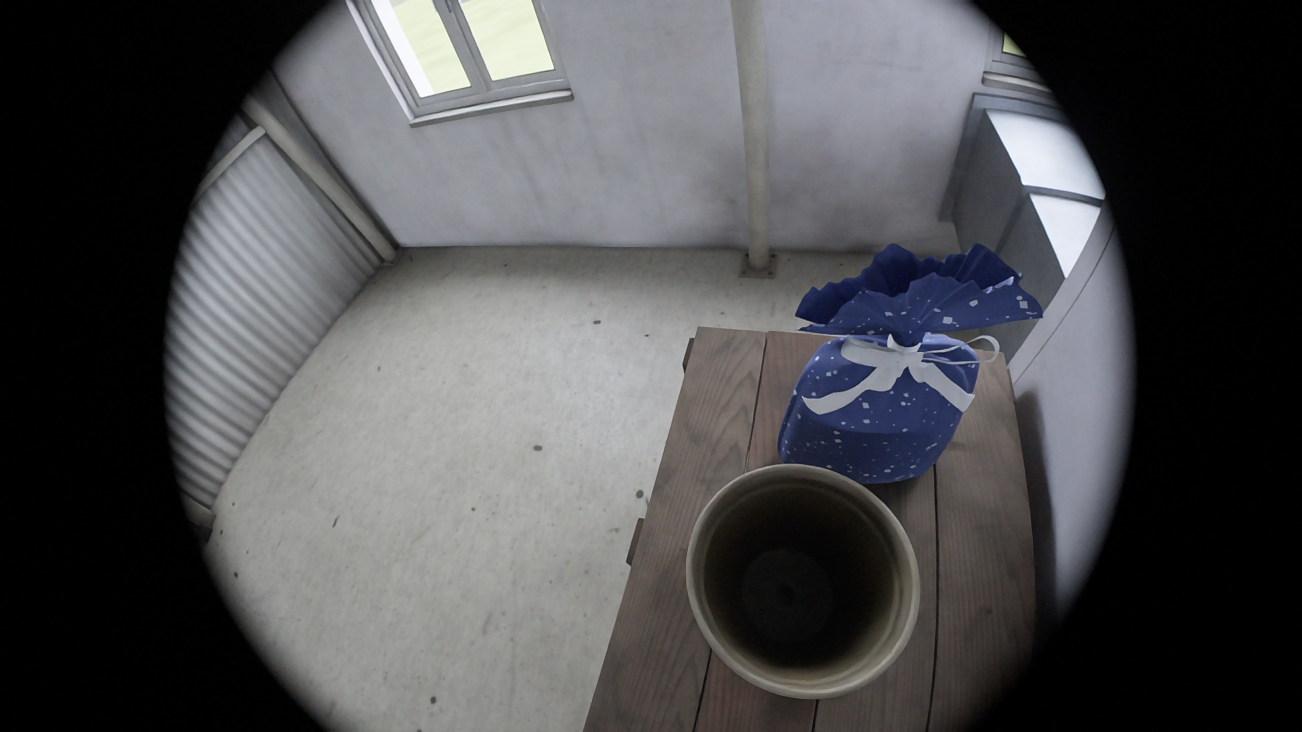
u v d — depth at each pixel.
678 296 1.950
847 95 1.360
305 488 1.735
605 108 1.647
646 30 1.364
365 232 2.482
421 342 2.136
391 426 1.842
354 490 1.677
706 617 0.450
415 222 2.531
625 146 1.767
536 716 1.095
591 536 1.381
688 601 0.630
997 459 0.647
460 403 1.837
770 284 1.877
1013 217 1.012
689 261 2.076
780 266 1.930
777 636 0.569
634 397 1.670
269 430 2.008
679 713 0.543
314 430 1.934
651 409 1.621
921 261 0.379
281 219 2.037
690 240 2.091
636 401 1.657
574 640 1.203
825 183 1.655
